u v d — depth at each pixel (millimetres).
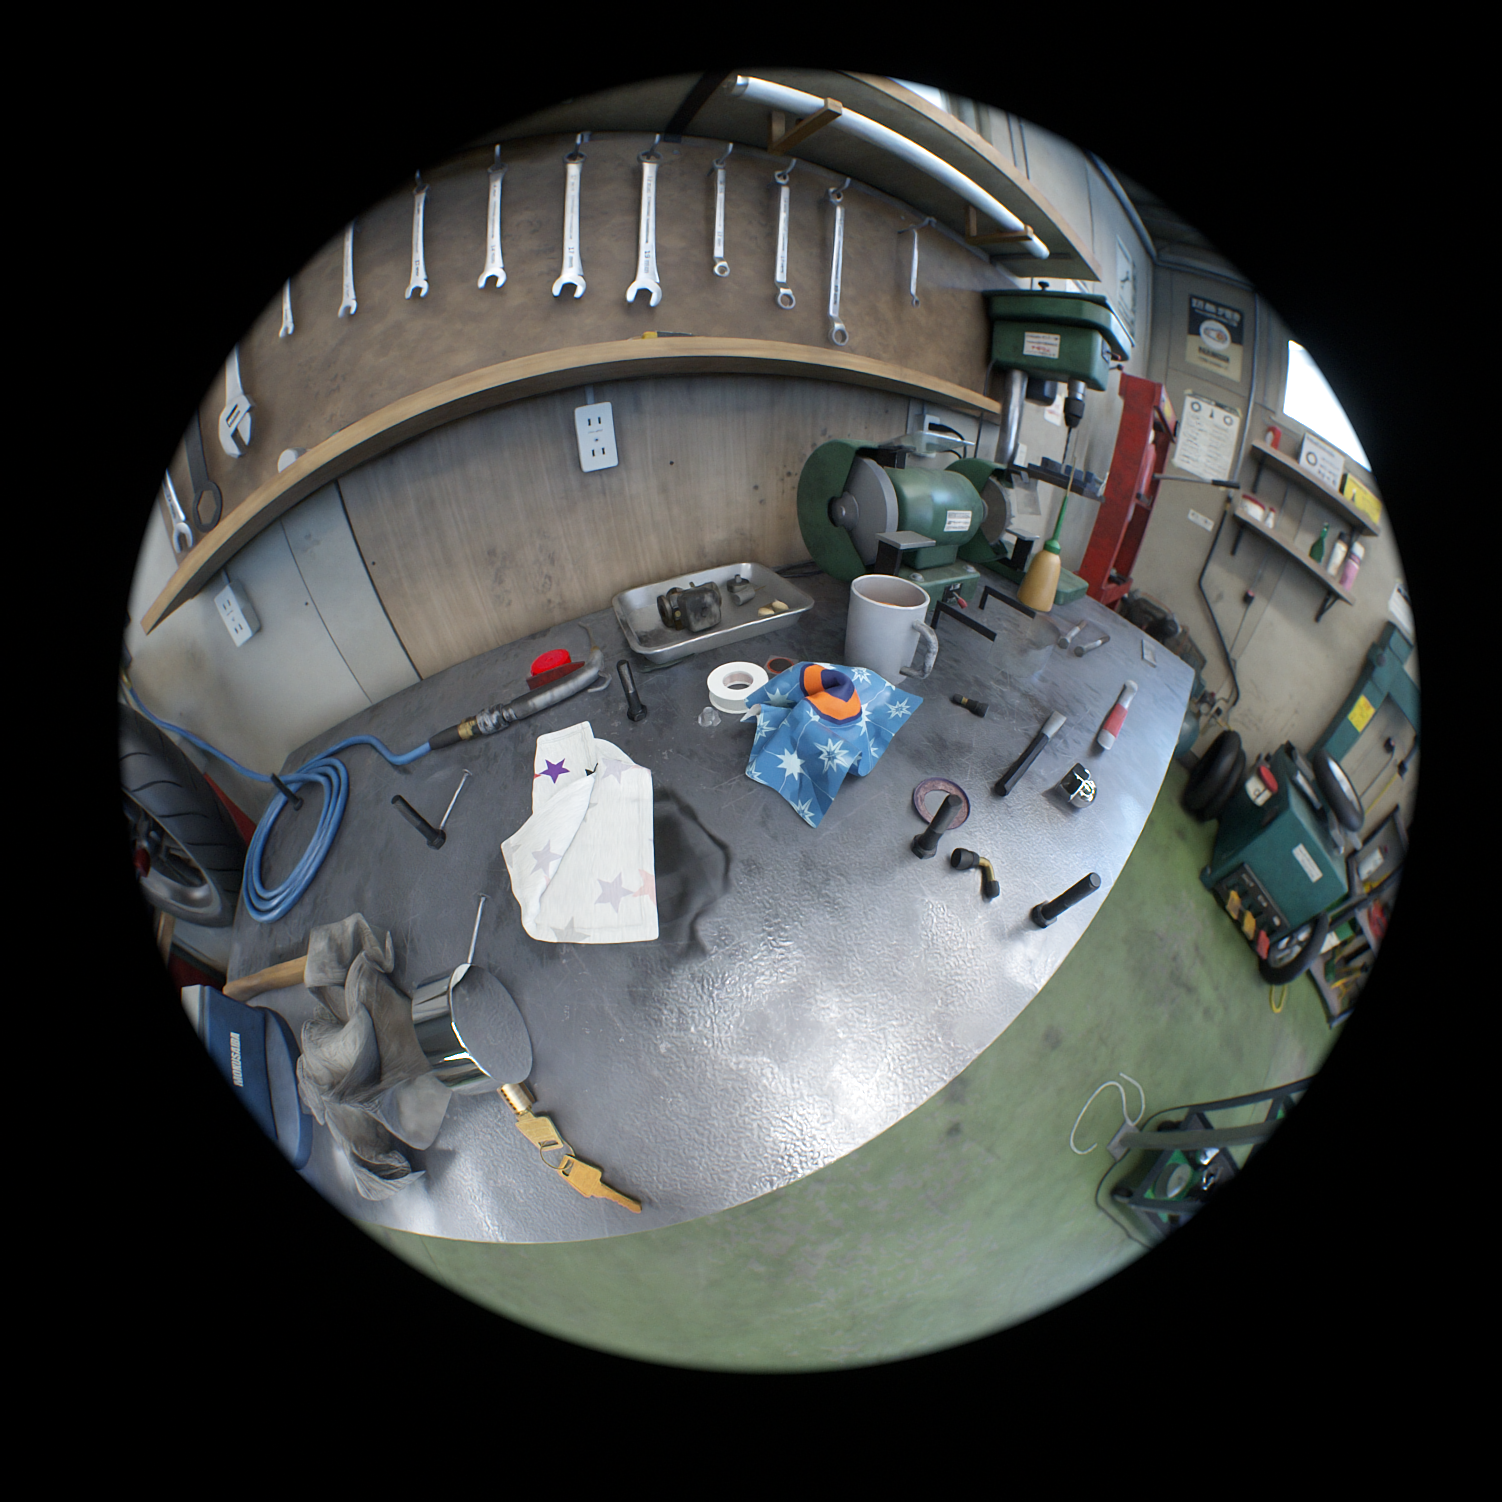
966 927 204
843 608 508
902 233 241
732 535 554
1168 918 773
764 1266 238
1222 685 992
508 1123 100
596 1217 67
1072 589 565
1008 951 187
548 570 443
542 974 178
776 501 549
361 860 206
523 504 369
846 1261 239
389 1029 105
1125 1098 390
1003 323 374
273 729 257
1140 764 292
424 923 184
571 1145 101
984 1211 283
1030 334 348
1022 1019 689
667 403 374
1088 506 1060
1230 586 815
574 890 221
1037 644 461
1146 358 608
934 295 344
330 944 112
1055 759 305
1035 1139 410
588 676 373
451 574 365
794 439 488
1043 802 270
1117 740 320
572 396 311
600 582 496
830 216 208
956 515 433
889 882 232
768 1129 122
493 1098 110
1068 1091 486
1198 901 771
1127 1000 625
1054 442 739
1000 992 168
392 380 158
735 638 436
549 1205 65
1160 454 677
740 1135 119
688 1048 156
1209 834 967
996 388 527
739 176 134
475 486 318
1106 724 327
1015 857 237
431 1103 88
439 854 228
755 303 299
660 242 193
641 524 473
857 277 300
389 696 388
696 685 383
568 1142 102
